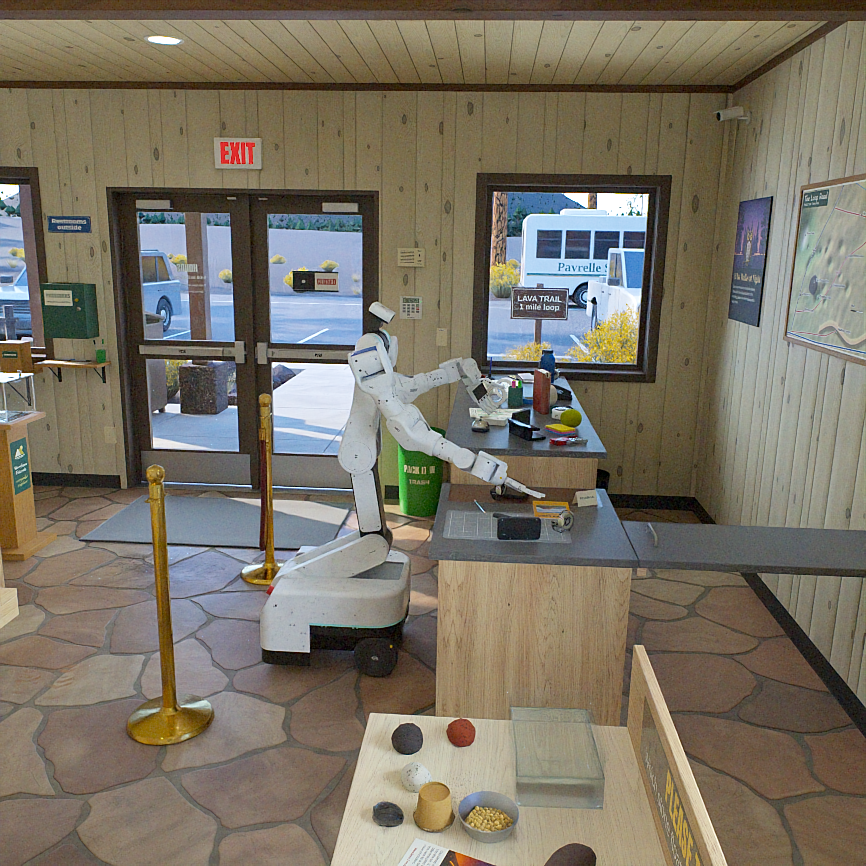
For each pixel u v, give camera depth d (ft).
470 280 17.500
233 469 19.347
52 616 12.626
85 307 17.654
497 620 8.972
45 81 17.115
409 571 11.703
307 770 9.039
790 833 8.216
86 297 17.683
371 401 10.745
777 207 13.555
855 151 10.704
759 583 13.785
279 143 17.123
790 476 12.585
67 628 12.226
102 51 14.351
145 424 19.244
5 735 9.571
